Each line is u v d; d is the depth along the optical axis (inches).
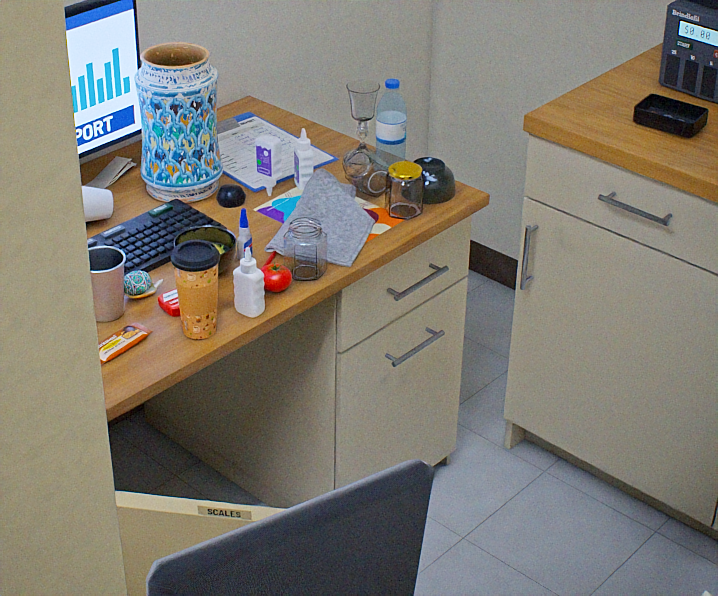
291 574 60.06
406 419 106.71
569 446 110.67
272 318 87.31
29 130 10.69
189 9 111.62
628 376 102.96
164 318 87.29
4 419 11.53
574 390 107.97
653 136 96.81
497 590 101.81
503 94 133.77
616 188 97.49
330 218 98.24
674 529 107.23
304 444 104.20
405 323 101.50
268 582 59.45
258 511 72.20
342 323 95.23
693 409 99.05
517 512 110.06
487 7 131.30
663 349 99.33
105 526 13.08
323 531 59.51
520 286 106.51
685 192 92.87
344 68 129.45
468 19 133.74
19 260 11.06
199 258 82.70
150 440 120.15
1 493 11.79
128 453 118.48
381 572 64.04
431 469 62.71
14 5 10.16
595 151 96.85
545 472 114.67
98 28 97.18
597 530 107.60
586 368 106.10
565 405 109.36
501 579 102.90
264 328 87.04
